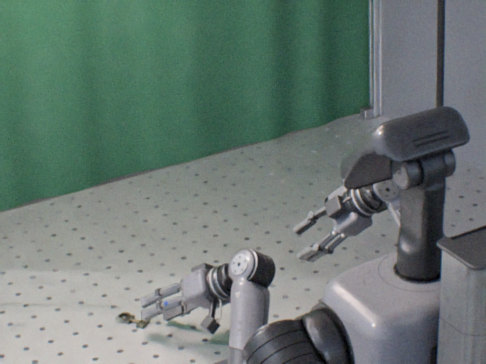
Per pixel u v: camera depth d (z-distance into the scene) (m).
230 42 2.808
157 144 2.816
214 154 3.177
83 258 2.451
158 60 2.728
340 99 3.046
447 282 1.494
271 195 2.680
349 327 1.605
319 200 2.639
